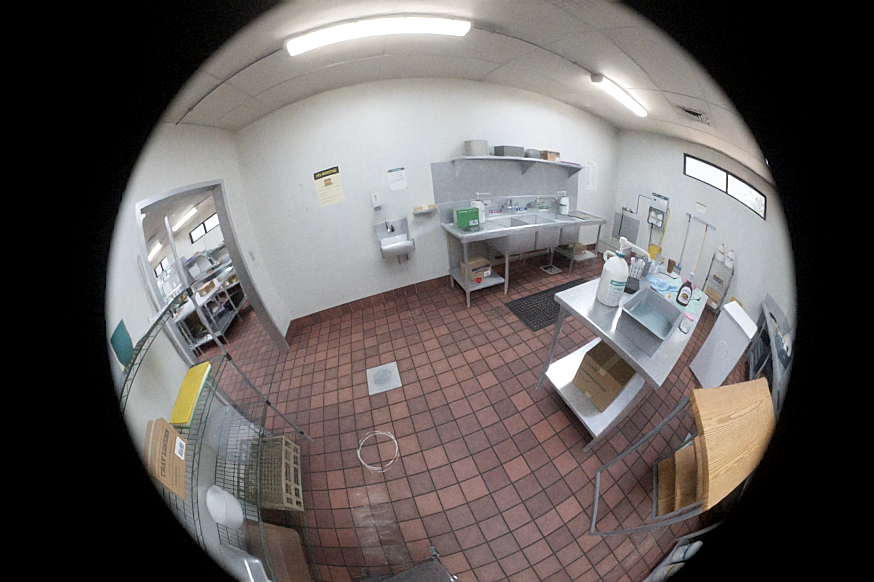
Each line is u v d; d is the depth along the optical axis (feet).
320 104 4.311
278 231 6.176
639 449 3.117
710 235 5.150
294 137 4.629
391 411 5.166
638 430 3.536
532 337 6.936
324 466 3.740
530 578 1.440
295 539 1.527
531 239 7.985
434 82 5.188
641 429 3.523
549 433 4.235
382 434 4.612
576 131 7.843
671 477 1.922
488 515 2.895
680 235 7.361
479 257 8.981
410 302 9.297
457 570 1.862
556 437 4.111
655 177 7.543
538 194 9.305
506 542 2.317
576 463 3.452
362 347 7.224
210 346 7.476
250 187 4.763
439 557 1.986
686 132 3.148
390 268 8.819
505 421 4.701
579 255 10.085
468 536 2.538
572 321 7.328
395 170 6.816
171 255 8.552
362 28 1.327
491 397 5.316
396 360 6.656
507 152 6.866
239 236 4.713
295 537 1.570
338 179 6.210
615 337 2.647
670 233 8.059
